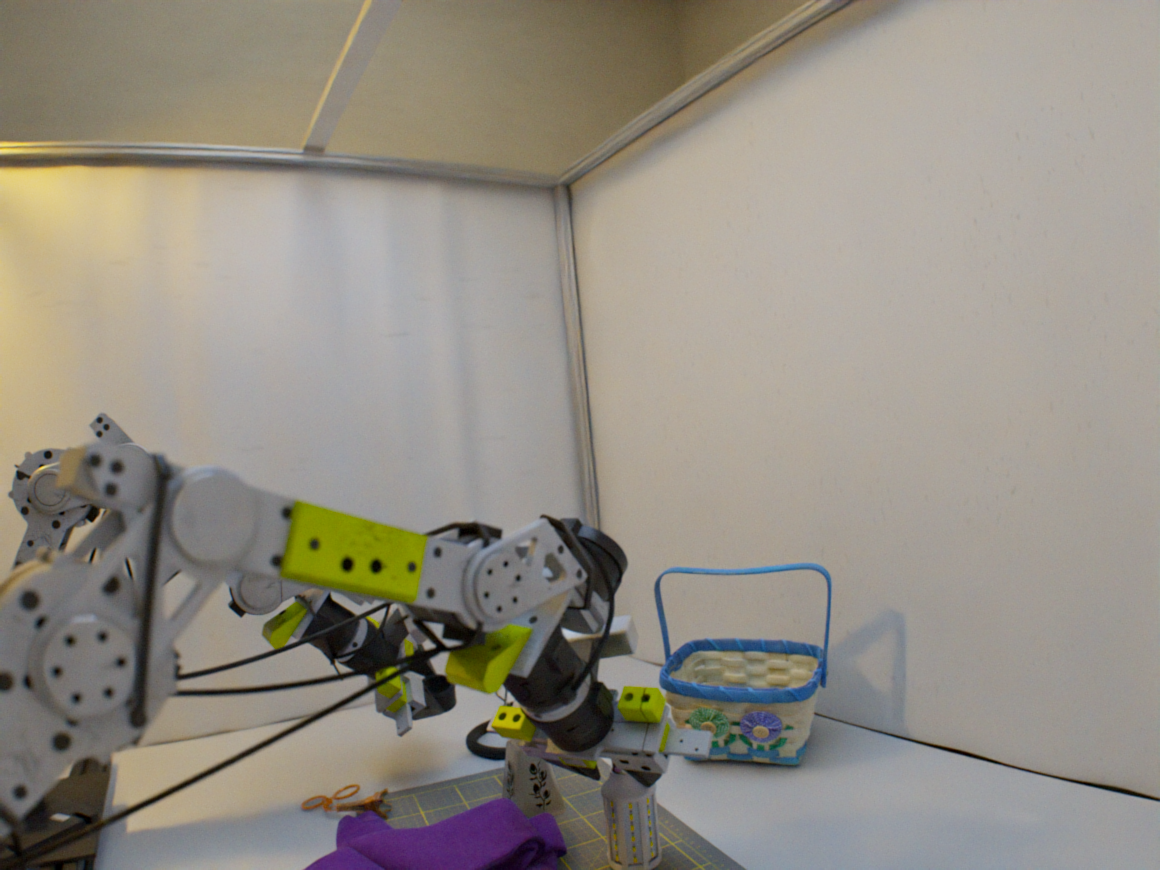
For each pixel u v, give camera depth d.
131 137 1.105
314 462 1.096
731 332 1.010
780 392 0.937
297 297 1.093
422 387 1.201
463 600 0.419
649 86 1.697
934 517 0.755
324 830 0.690
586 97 1.600
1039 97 0.598
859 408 0.829
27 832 0.538
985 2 0.623
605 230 1.255
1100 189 0.563
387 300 1.173
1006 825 0.561
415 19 1.392
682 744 0.525
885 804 0.646
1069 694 0.618
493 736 0.947
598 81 1.620
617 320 1.245
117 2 1.081
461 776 0.822
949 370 0.726
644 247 1.165
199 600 0.291
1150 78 0.500
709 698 0.755
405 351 1.187
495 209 1.290
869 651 0.835
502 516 1.268
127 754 0.887
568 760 0.540
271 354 1.069
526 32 1.527
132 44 1.100
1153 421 0.544
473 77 1.456
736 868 0.572
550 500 1.320
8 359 0.855
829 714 0.892
